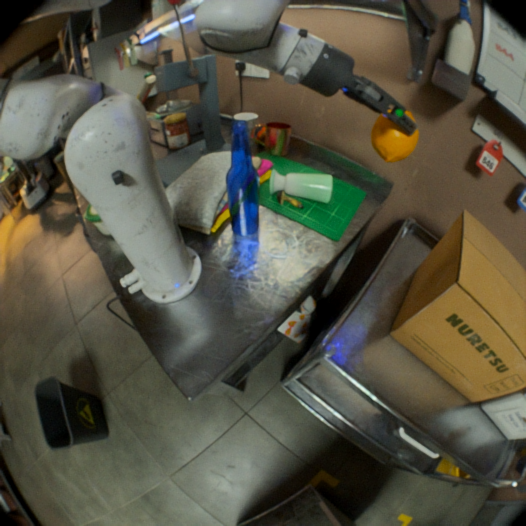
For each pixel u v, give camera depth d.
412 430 0.254
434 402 0.285
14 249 1.569
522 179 0.207
